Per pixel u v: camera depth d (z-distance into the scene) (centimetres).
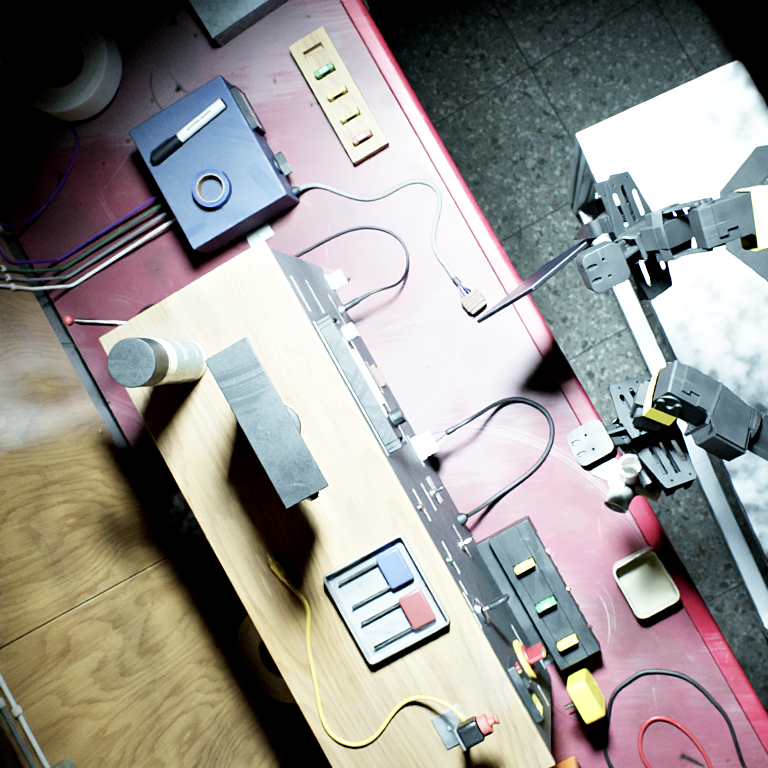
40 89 176.2
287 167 172.6
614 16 254.4
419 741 139.1
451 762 138.7
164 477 181.1
